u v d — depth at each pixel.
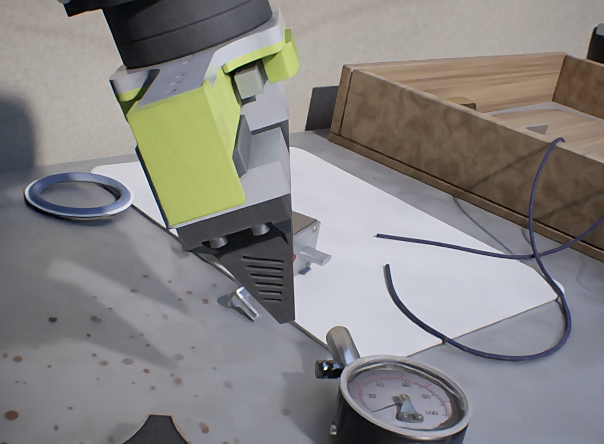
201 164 0.218
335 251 0.527
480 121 0.644
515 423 0.390
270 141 0.272
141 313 0.422
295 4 0.706
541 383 0.428
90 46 0.579
